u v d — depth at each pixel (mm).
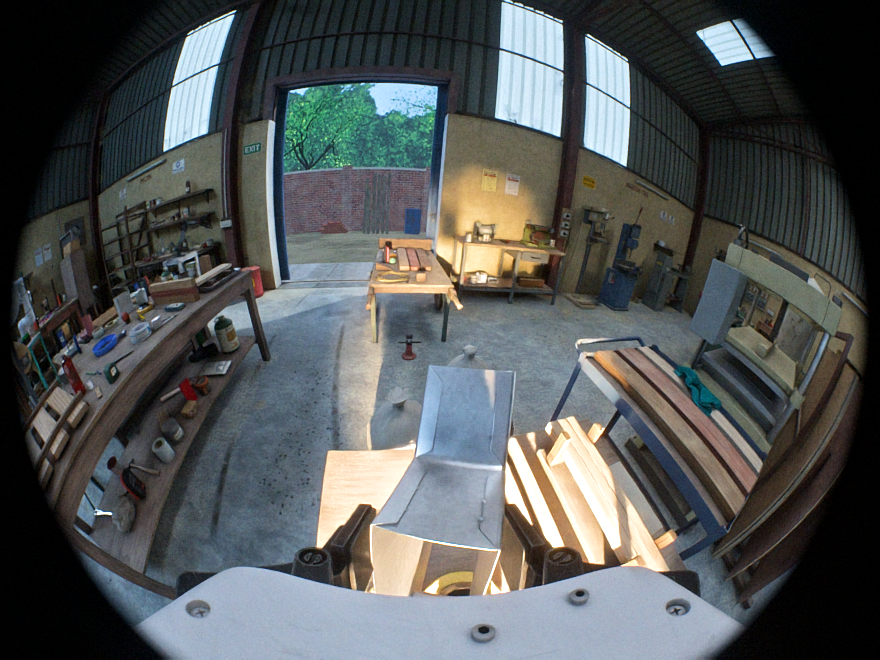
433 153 2989
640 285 4369
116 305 725
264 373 1694
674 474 397
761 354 521
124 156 1257
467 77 2350
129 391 441
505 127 2684
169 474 602
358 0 1364
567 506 390
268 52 1538
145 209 1902
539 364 2147
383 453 522
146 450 622
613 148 3006
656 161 3128
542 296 3776
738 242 569
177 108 1414
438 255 3454
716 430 448
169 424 750
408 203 8502
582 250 3764
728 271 565
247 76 1652
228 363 1374
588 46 1978
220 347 1547
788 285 312
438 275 2254
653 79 2160
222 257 2798
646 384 680
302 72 1843
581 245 3716
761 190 1675
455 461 124
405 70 2121
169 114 1392
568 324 2951
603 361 819
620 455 1096
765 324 1956
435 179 3211
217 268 1324
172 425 754
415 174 8020
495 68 2275
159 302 930
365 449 1279
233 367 1384
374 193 7827
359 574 60
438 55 2124
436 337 2428
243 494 854
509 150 2856
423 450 129
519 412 1625
